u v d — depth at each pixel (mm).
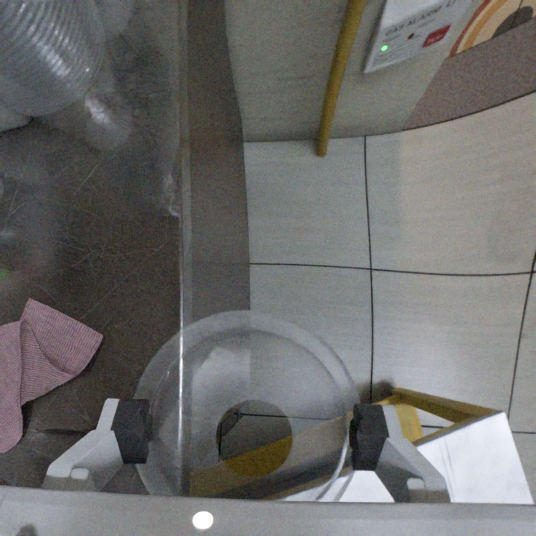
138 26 356
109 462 157
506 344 905
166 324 405
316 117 872
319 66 716
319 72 730
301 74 736
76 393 447
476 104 853
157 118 369
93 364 436
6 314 459
